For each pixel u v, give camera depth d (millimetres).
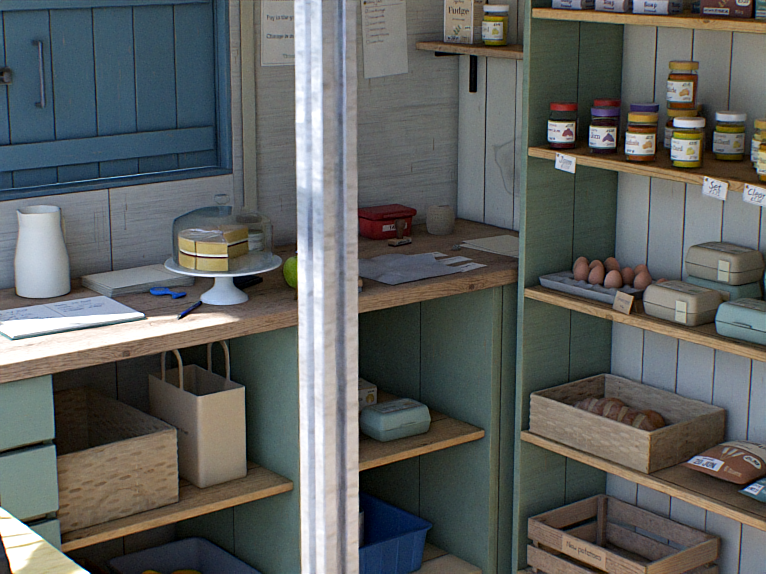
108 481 3167
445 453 3901
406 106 4098
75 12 3499
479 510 3826
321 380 1368
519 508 3776
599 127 3408
